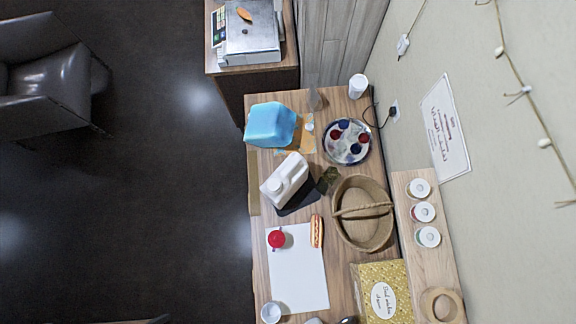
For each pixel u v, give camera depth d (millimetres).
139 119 2551
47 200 2368
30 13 2885
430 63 969
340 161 1490
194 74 2663
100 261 2235
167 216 2322
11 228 2309
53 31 2070
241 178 2398
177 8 2866
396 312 1082
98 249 2259
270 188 1156
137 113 2566
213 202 2348
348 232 1390
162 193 2372
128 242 2271
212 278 2194
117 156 2462
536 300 608
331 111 1567
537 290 604
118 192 2379
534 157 585
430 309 842
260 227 1409
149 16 2846
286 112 1374
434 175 997
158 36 2780
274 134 1312
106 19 2845
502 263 707
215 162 2437
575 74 482
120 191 2381
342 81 1867
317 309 1308
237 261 2225
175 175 2411
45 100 1826
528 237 618
